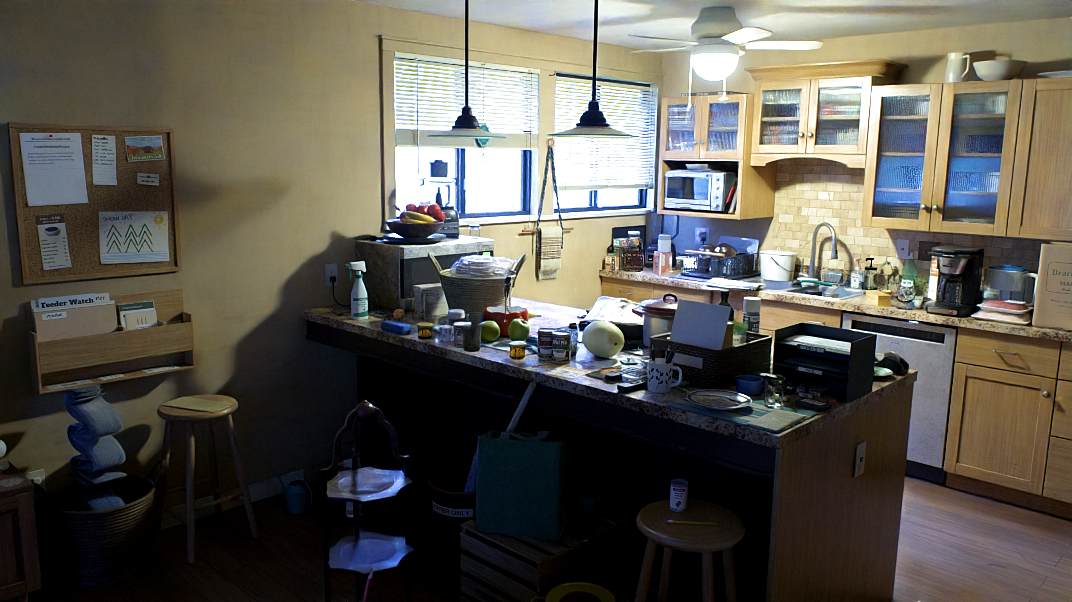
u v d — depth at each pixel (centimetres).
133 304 349.9
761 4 402.9
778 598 247.4
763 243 556.6
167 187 355.8
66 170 326.5
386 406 424.3
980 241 462.2
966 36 456.0
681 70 585.8
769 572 243.4
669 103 543.8
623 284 565.1
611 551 304.3
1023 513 404.3
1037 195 410.7
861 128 467.1
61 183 325.9
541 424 346.3
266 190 389.8
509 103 493.3
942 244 476.6
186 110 358.2
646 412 266.0
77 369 339.0
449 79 458.5
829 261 525.0
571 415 292.5
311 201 407.7
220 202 374.5
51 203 323.8
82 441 324.4
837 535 274.2
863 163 468.7
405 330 356.4
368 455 441.4
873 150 463.8
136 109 343.4
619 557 308.5
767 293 487.4
